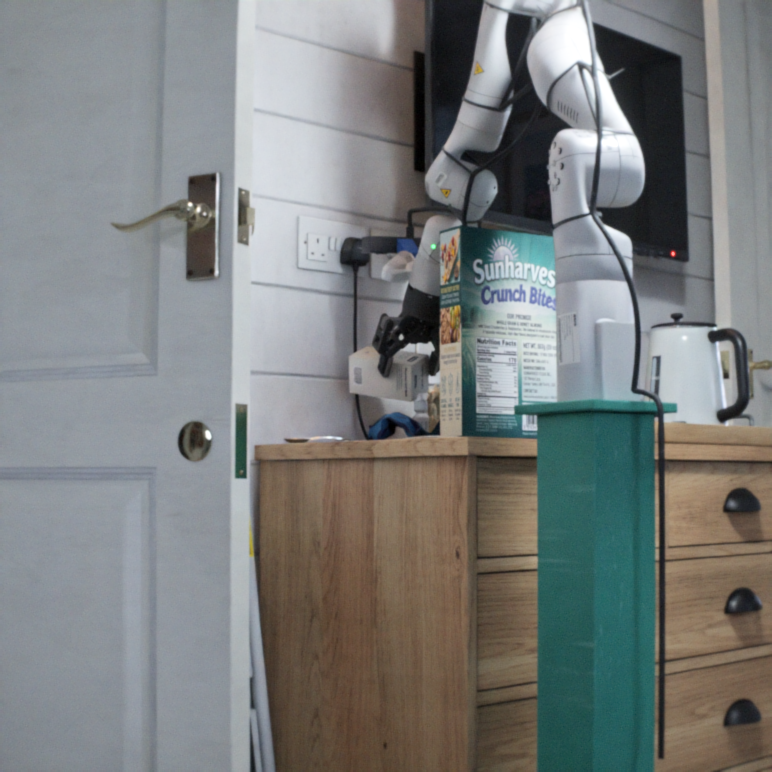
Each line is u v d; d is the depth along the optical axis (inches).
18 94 61.45
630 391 63.57
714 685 85.49
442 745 71.27
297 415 87.44
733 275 109.74
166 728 55.26
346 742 76.69
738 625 87.66
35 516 59.14
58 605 58.25
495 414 77.23
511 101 76.79
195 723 54.66
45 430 59.11
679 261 108.17
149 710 56.01
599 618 61.36
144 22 58.66
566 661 62.55
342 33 91.99
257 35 86.98
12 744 58.94
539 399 78.93
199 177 56.17
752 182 113.14
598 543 61.60
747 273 111.36
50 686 58.17
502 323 77.92
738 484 88.44
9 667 59.27
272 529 82.49
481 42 77.11
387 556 75.12
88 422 58.09
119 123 58.66
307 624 79.69
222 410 55.12
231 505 54.65
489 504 72.21
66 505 58.43
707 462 86.13
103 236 58.56
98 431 57.81
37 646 58.63
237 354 55.45
